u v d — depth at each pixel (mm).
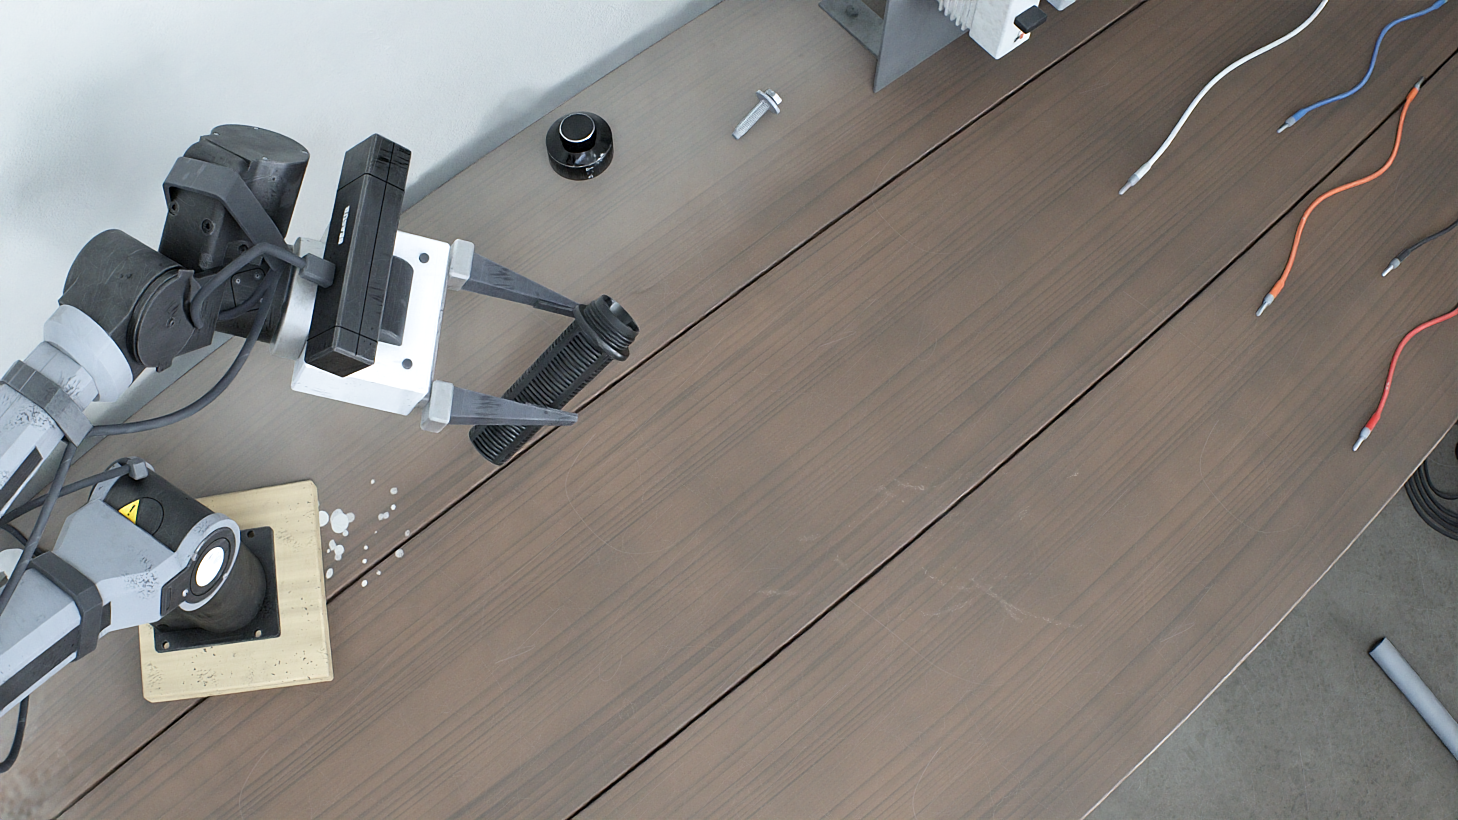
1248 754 1712
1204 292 1008
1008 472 953
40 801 853
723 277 1008
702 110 1063
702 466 954
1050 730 886
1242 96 1079
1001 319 997
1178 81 1083
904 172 1050
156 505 764
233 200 663
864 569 927
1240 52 1097
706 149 1050
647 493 946
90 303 628
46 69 686
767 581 923
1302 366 986
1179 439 963
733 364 982
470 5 928
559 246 1017
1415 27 1120
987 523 939
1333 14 1120
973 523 939
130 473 767
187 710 885
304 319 722
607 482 949
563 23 1021
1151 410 972
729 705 892
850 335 991
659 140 1053
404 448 957
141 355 642
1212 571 926
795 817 864
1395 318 1003
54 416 600
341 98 908
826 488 948
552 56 1046
